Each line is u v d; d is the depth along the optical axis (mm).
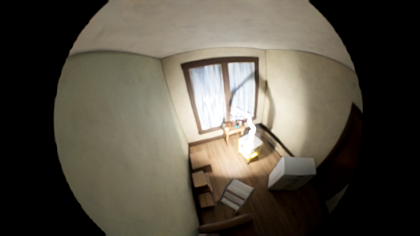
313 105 1122
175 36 673
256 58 2037
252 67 2209
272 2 114
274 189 1410
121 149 426
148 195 484
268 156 2255
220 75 2250
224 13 345
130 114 616
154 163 792
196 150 2933
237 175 2034
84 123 169
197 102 2435
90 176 118
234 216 1197
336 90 461
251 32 716
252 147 1957
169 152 1292
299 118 1585
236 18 412
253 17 355
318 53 535
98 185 140
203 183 1526
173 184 1008
